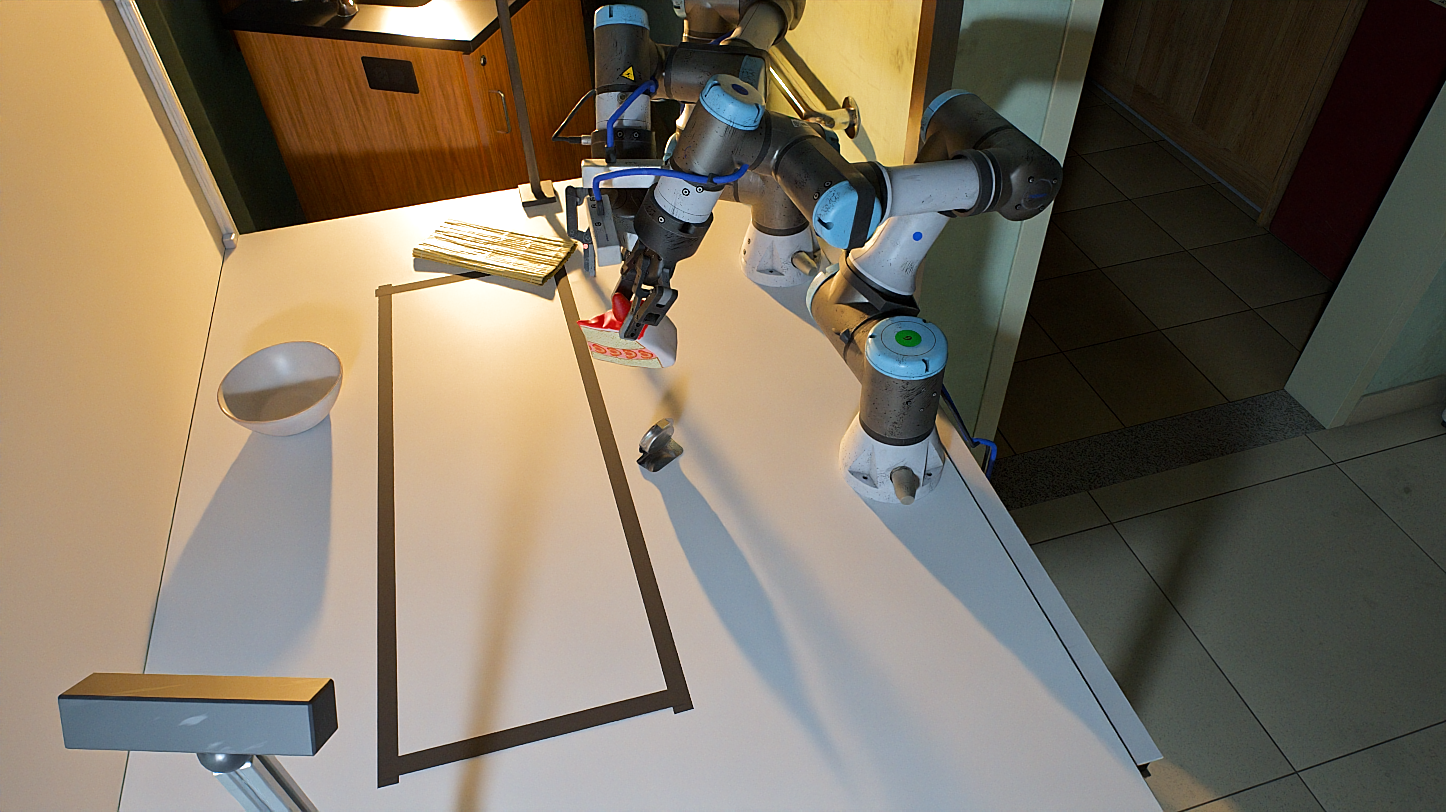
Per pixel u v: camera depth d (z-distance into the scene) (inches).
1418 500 83.11
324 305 56.92
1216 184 121.35
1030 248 62.52
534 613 40.66
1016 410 92.84
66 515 35.73
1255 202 116.90
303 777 35.66
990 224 60.27
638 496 45.24
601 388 50.81
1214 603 76.21
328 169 87.92
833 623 39.83
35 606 32.49
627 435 48.21
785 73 67.21
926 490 44.41
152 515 43.04
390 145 83.82
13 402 33.74
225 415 50.22
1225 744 67.67
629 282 42.66
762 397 49.91
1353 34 97.56
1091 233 114.25
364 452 47.92
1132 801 34.02
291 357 50.98
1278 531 81.19
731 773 35.29
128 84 50.75
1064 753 35.41
